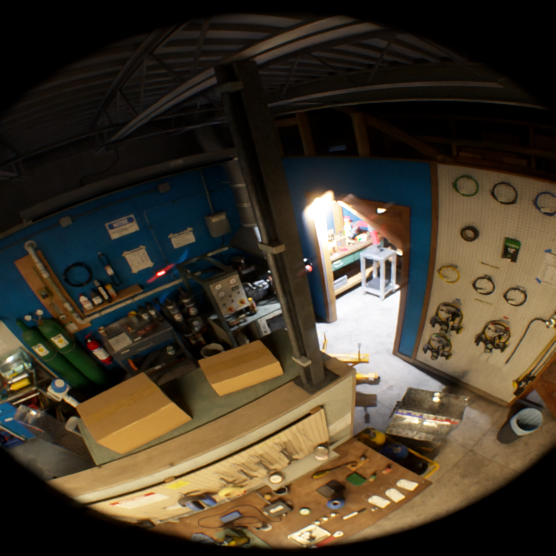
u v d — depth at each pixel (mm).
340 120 3707
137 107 1518
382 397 2591
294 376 1014
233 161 2501
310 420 946
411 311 2569
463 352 2283
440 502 1298
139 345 2731
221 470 807
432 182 1696
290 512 1025
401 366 2917
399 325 2773
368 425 2312
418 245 2126
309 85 1604
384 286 4042
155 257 3046
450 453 1781
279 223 577
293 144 2765
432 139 2317
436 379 2639
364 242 3966
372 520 879
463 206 1644
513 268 1569
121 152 2444
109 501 564
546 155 1514
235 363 1001
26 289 2301
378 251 3742
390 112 3464
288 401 903
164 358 3261
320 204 2816
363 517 914
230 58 337
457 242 1839
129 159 2531
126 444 718
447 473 1583
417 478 1103
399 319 2729
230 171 2596
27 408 1867
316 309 3885
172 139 2663
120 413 753
